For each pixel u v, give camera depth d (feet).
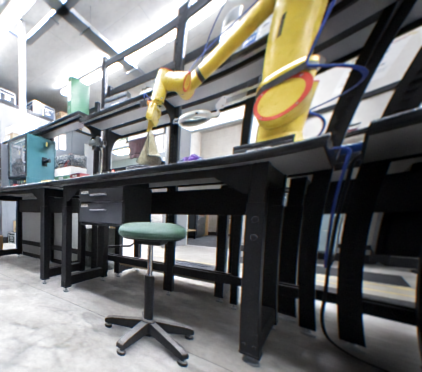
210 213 5.538
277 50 3.450
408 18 5.112
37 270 9.075
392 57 12.847
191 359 3.706
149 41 6.765
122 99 6.437
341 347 4.721
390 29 4.533
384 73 12.867
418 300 4.175
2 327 4.582
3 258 11.327
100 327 4.649
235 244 5.621
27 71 16.035
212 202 5.501
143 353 3.829
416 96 4.393
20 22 11.732
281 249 5.317
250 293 3.596
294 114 3.489
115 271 8.419
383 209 4.820
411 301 7.916
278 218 4.690
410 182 4.745
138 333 3.990
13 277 8.060
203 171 4.015
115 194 5.200
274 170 3.915
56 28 12.304
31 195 10.705
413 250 5.048
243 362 3.729
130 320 4.396
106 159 8.218
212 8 11.331
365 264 12.723
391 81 12.786
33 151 8.600
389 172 5.897
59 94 19.019
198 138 27.169
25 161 8.433
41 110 18.770
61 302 5.880
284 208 4.809
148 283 4.162
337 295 4.644
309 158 3.618
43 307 5.555
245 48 4.427
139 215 5.597
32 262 10.516
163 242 4.010
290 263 5.253
